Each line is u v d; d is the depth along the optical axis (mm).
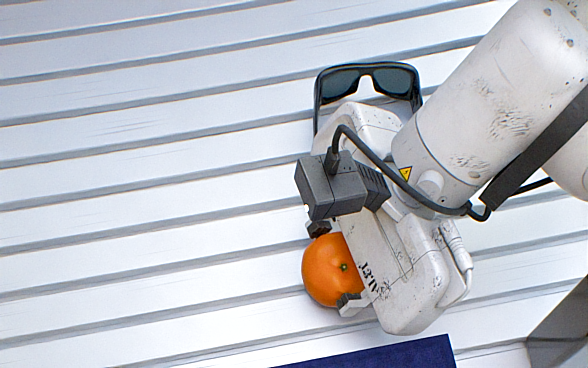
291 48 737
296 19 746
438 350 643
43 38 752
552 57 433
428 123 494
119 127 714
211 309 674
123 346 652
